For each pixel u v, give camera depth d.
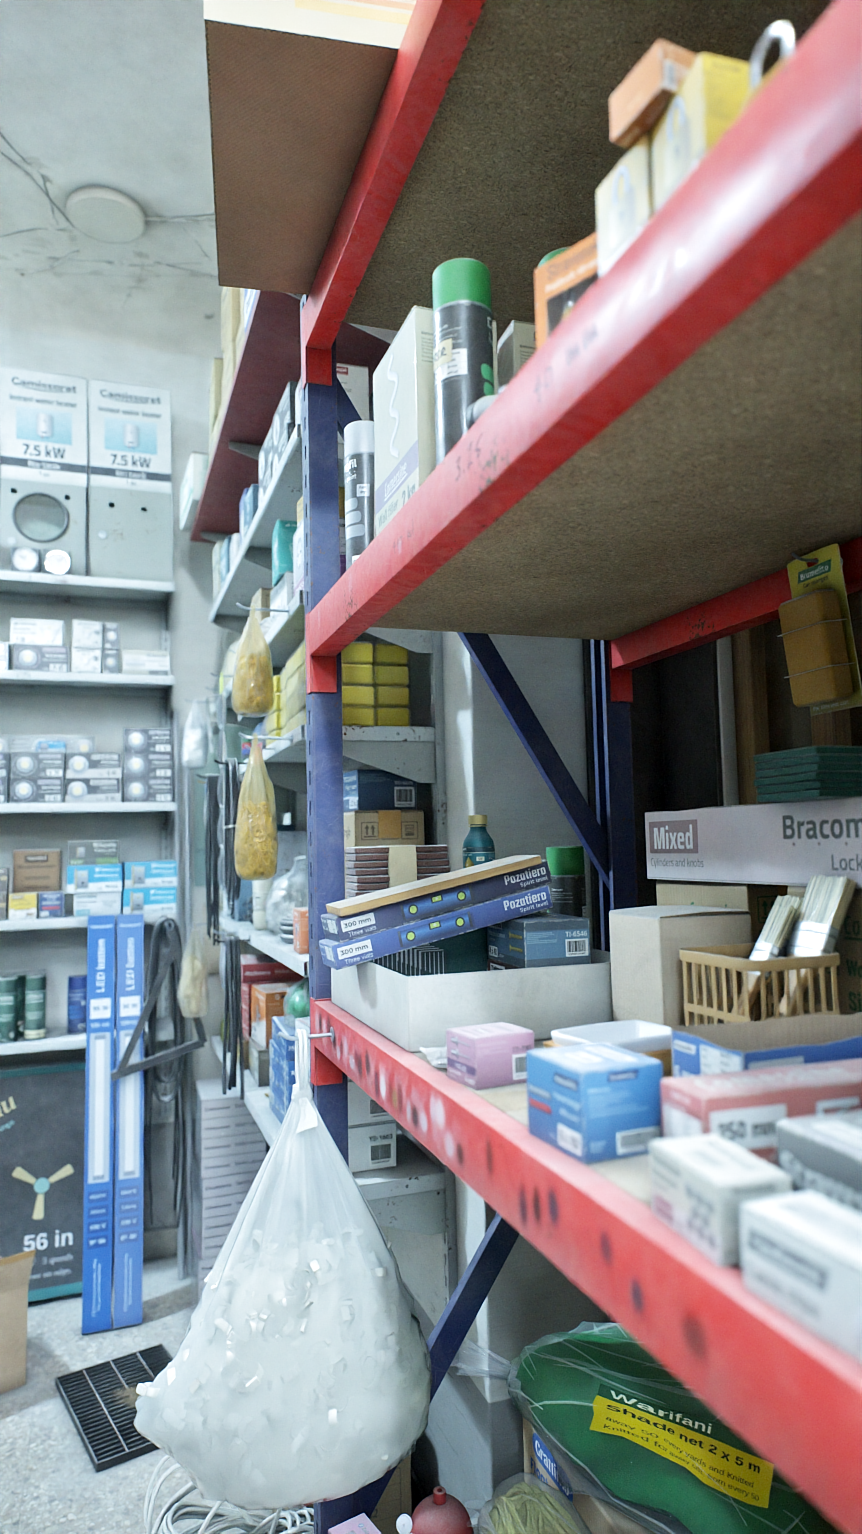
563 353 0.703
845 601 1.152
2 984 3.173
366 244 1.333
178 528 3.760
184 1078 3.599
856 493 1.028
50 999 3.468
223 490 3.073
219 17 1.060
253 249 1.453
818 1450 0.452
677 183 0.607
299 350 2.224
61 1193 3.271
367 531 1.398
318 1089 1.507
